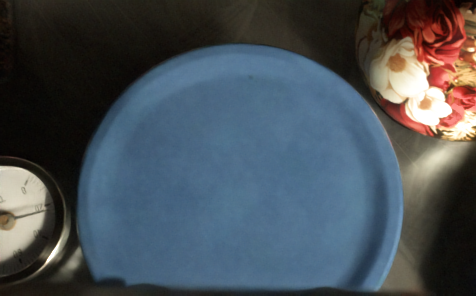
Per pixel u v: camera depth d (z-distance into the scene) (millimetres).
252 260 187
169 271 187
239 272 187
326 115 196
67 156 294
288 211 190
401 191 188
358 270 184
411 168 287
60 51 306
